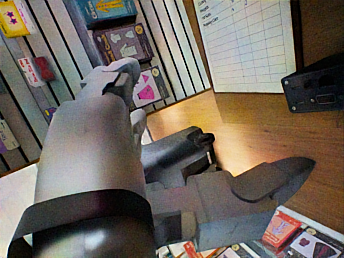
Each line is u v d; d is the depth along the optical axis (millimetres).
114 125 79
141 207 61
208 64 450
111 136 74
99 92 104
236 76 387
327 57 232
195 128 2511
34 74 1068
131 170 70
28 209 53
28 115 1147
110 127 77
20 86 1126
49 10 1180
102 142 71
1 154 1102
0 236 2568
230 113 462
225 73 412
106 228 56
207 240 80
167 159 2021
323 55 244
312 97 191
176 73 1536
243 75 369
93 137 72
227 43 371
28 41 1133
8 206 3001
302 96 199
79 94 102
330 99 177
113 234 55
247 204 77
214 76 449
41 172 62
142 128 193
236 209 76
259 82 343
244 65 357
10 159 1120
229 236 82
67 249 52
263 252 1390
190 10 435
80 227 55
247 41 330
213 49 414
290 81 204
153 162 1933
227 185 85
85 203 53
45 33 1166
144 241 59
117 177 65
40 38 1156
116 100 93
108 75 127
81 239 53
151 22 1435
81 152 67
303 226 1472
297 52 267
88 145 69
